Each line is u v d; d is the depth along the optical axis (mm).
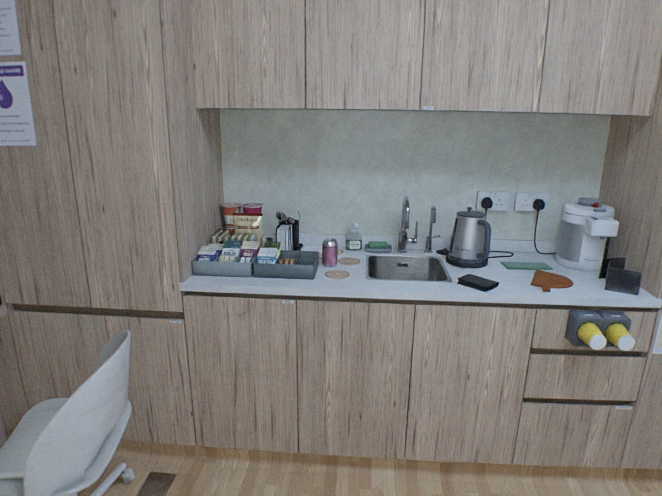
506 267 2012
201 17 1770
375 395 1887
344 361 1854
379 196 2234
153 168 1693
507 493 1921
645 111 1739
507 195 2158
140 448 2122
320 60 1782
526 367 1801
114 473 1873
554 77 1732
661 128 1681
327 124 2158
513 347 1781
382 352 1830
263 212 2301
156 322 1871
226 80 1830
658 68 1692
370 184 2221
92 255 1810
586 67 1713
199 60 1816
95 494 1758
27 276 1860
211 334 1866
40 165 1723
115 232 1775
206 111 2001
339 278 1862
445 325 1777
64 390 2004
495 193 2156
